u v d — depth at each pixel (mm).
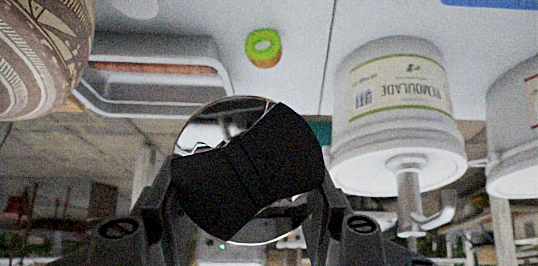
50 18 216
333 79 562
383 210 1809
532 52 499
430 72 453
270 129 100
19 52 215
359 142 442
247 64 523
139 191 2288
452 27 449
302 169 106
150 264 86
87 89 513
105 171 2998
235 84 575
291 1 407
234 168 103
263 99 98
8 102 253
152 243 85
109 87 553
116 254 73
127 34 447
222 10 420
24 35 206
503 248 2382
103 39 440
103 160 2735
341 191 122
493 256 3332
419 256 90
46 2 210
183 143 96
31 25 205
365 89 457
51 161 2753
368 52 471
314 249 111
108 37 442
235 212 105
